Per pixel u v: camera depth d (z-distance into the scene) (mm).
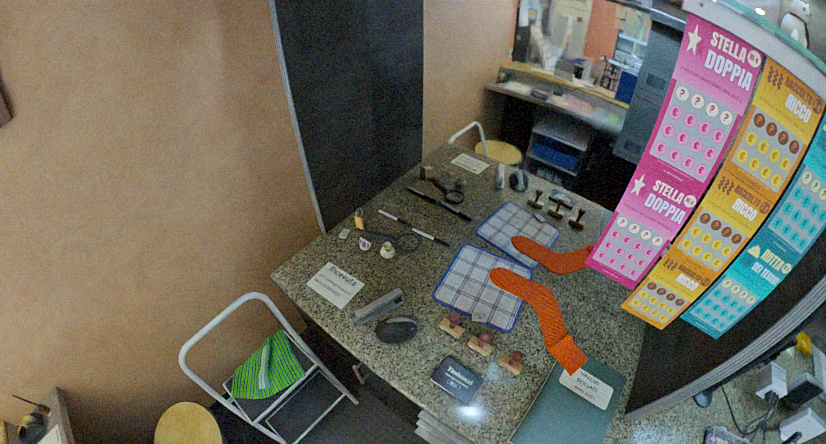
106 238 575
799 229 132
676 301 332
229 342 1148
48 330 432
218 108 730
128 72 465
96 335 595
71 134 398
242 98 778
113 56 411
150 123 579
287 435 985
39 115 302
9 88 200
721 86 165
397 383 640
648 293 368
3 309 283
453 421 567
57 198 413
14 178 285
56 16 229
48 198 389
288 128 973
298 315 1496
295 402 1096
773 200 159
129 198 605
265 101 849
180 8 486
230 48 664
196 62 606
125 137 534
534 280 832
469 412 579
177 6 477
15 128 252
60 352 472
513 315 752
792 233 143
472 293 812
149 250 712
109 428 658
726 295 256
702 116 201
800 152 107
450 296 808
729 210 218
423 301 803
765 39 91
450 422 566
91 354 583
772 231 170
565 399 558
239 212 958
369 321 763
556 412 539
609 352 637
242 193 936
